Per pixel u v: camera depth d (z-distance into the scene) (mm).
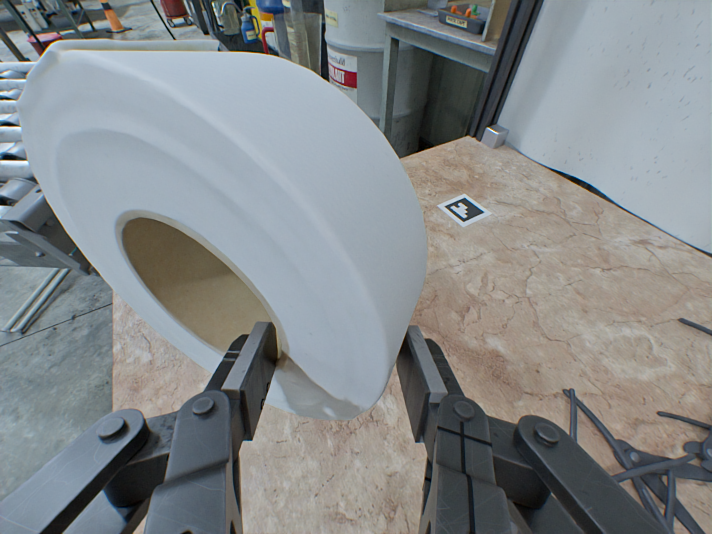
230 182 60
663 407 307
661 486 262
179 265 138
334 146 71
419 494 267
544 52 537
